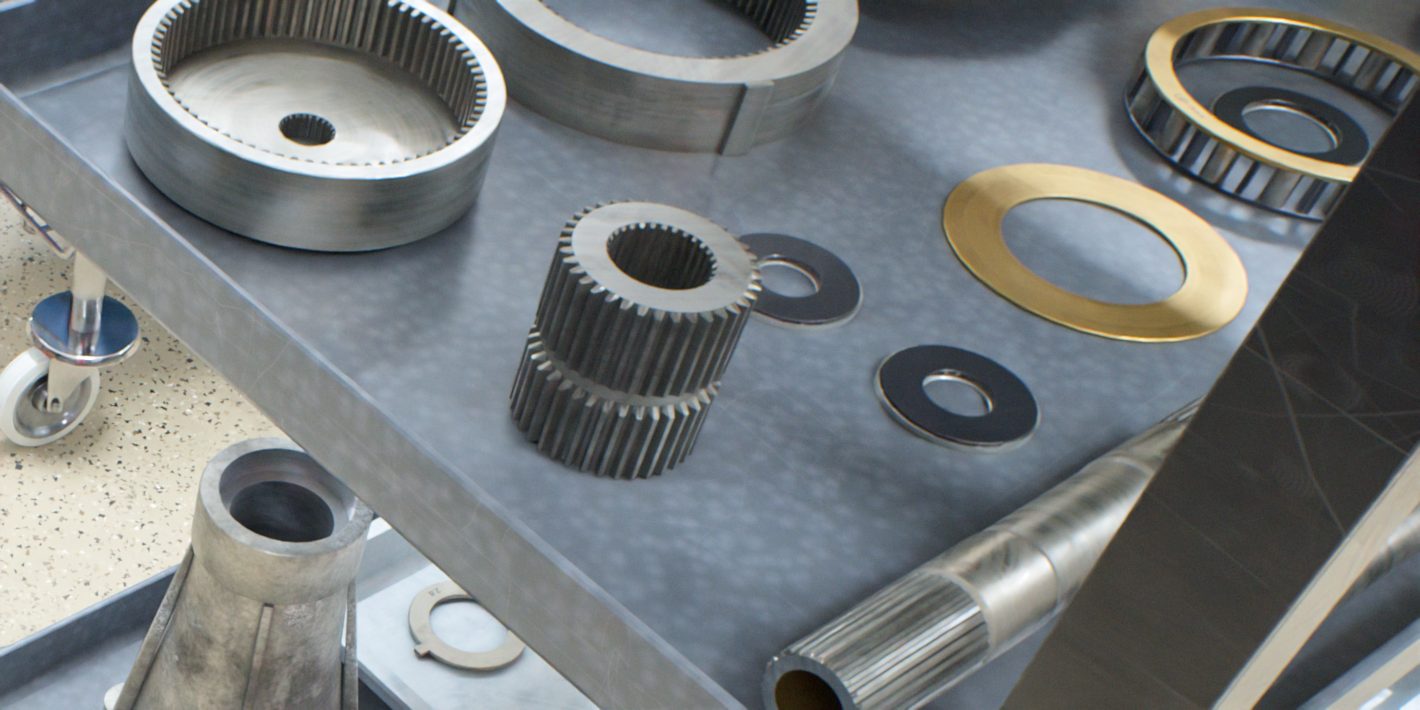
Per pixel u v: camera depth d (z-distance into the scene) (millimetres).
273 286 656
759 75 720
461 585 572
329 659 831
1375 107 800
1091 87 792
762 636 571
